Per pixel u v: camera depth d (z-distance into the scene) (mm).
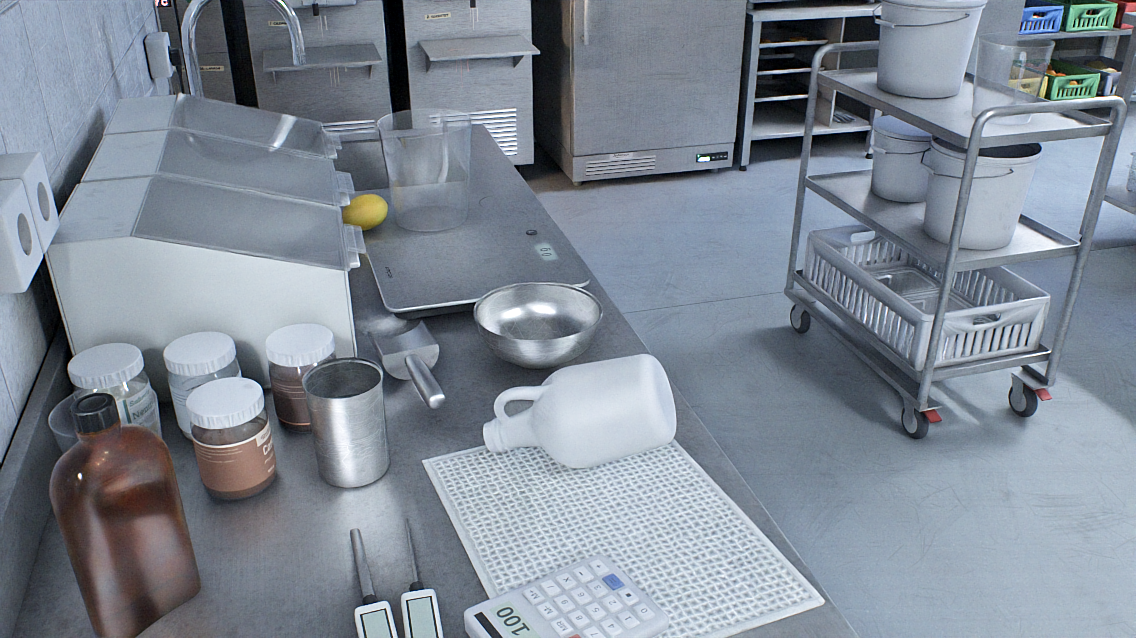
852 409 2720
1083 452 2531
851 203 2740
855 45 2757
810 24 4684
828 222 3994
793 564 860
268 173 1419
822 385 2837
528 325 1239
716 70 4226
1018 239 2504
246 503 938
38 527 884
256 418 978
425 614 781
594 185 4400
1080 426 2640
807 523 2277
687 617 800
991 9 4600
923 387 2461
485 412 1083
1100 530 2249
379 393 939
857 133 5142
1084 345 3052
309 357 1004
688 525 905
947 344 2511
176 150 1367
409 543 870
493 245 1440
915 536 2234
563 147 4368
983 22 4620
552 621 773
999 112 2132
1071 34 5019
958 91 2589
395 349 1208
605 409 916
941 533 2243
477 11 3929
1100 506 2329
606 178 4329
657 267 3589
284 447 1022
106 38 1624
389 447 1023
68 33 1349
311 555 871
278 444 1027
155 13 2266
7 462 864
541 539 887
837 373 2898
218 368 996
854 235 3868
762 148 4901
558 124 4400
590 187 4375
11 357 934
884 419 2674
